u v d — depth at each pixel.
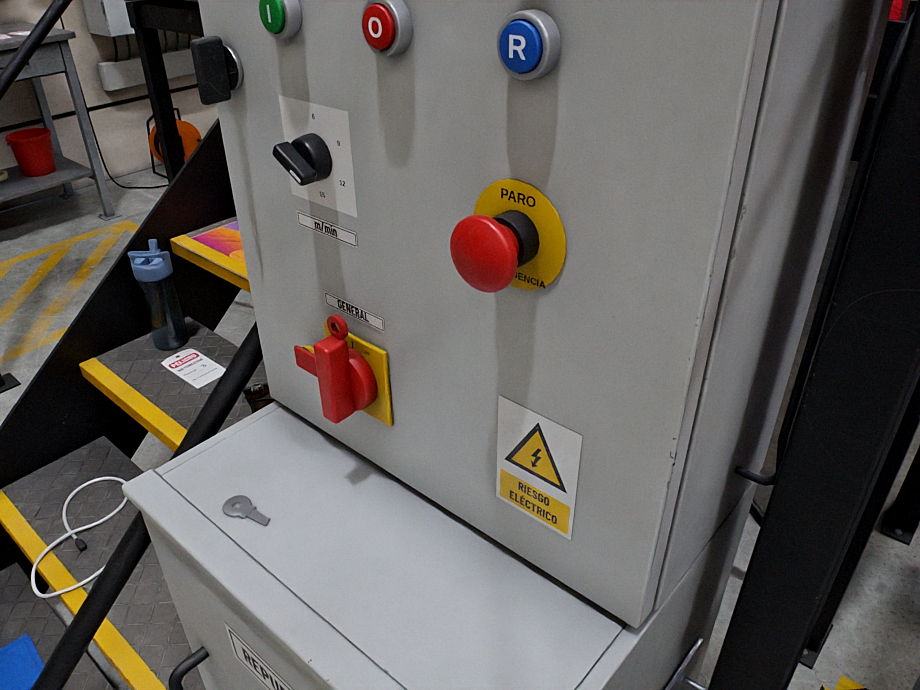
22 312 2.827
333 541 0.517
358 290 0.488
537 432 0.426
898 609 1.611
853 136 0.417
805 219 0.396
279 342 0.596
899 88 0.312
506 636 0.449
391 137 0.404
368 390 0.508
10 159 3.687
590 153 0.322
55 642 1.352
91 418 1.545
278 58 0.441
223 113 0.508
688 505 0.419
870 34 0.369
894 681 1.462
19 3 3.465
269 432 0.622
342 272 0.492
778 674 0.507
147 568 1.266
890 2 0.379
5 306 2.871
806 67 0.307
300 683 0.485
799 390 0.430
